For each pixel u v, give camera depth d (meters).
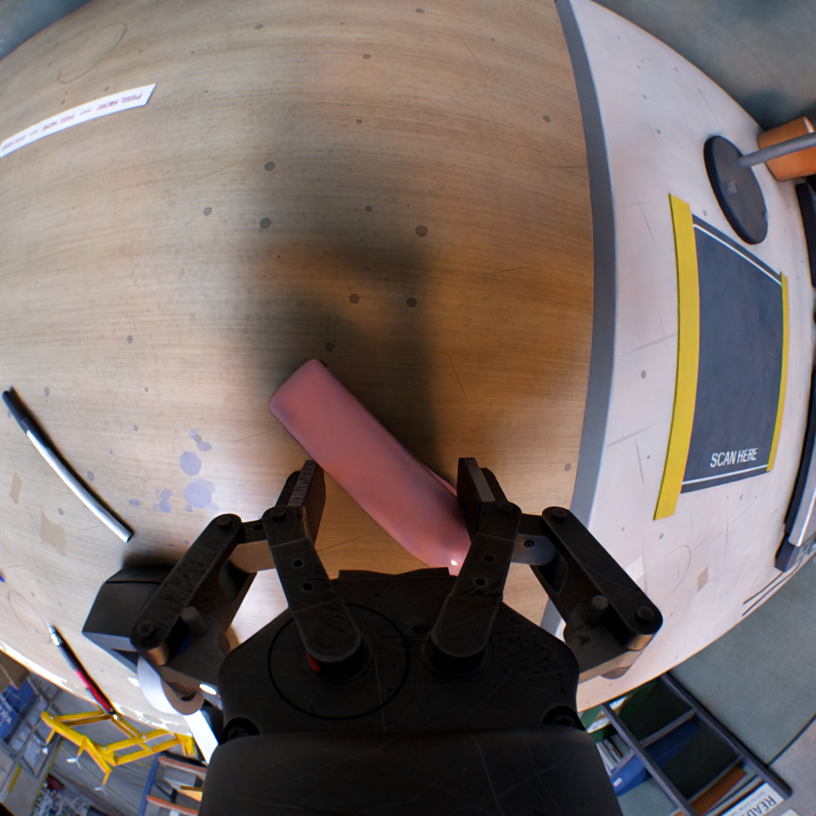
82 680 0.153
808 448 0.281
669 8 0.130
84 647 0.161
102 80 0.109
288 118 0.150
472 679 0.057
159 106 0.129
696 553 0.256
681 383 0.216
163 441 0.162
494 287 0.184
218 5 0.116
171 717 0.183
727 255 0.216
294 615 0.064
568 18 0.174
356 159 0.161
